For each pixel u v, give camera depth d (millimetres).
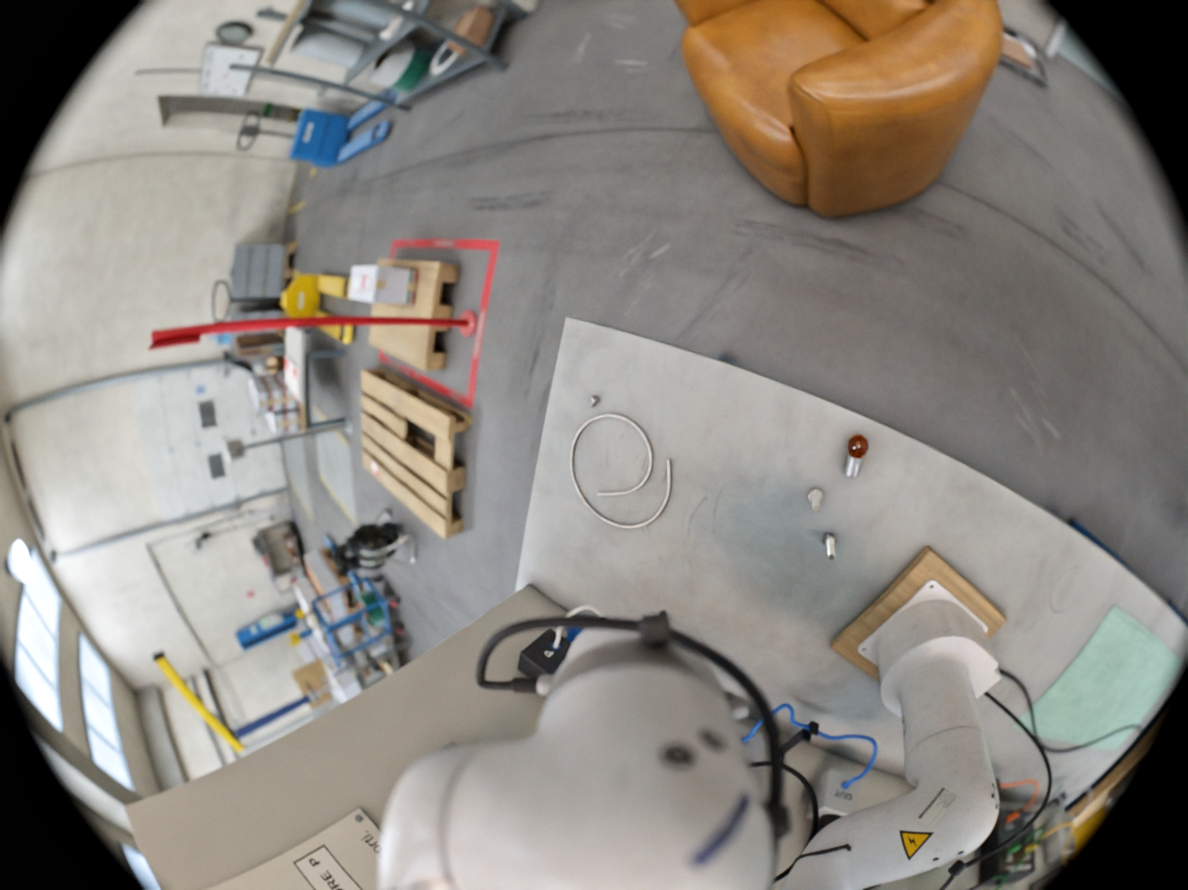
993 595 240
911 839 86
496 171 1532
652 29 937
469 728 361
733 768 66
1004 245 555
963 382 752
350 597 4487
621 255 1296
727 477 411
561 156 1327
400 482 2303
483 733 360
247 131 1605
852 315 920
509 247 1577
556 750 79
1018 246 520
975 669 194
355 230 2461
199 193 2486
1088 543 150
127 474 2732
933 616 251
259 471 5147
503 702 411
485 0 1038
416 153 1864
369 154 2230
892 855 88
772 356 1089
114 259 1636
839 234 877
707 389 404
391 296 1700
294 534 6225
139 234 1878
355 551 2318
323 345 3176
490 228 1620
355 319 1274
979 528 251
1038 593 198
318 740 265
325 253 2925
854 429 323
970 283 669
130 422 2677
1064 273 421
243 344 2407
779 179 792
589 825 51
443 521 2062
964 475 259
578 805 57
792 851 229
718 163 1016
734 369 383
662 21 901
